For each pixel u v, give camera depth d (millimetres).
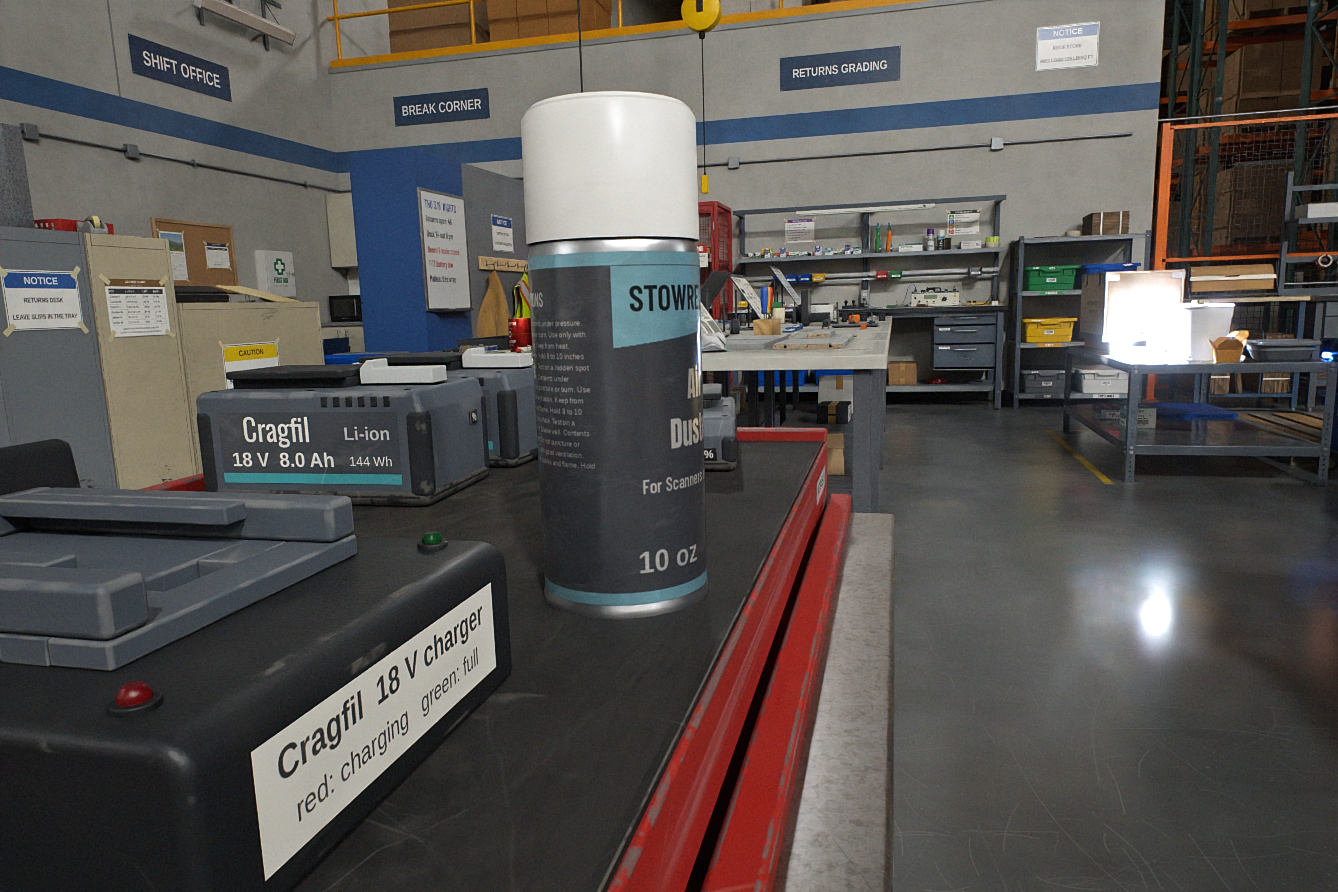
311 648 187
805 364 2242
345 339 7852
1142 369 4507
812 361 2236
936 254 8218
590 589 323
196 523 246
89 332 3196
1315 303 6856
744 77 8393
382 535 454
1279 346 4403
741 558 393
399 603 217
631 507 316
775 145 8423
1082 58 7651
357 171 5433
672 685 265
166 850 150
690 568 333
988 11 7778
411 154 5324
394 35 9686
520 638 306
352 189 5471
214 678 172
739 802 282
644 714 247
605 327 306
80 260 3157
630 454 313
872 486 3678
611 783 212
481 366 663
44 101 6325
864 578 534
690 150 315
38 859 158
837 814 291
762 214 8560
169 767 148
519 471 619
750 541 421
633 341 307
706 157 8606
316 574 239
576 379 311
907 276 8315
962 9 7827
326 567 243
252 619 205
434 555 254
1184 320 4659
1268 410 7036
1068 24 7639
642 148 299
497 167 9166
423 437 506
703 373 3884
